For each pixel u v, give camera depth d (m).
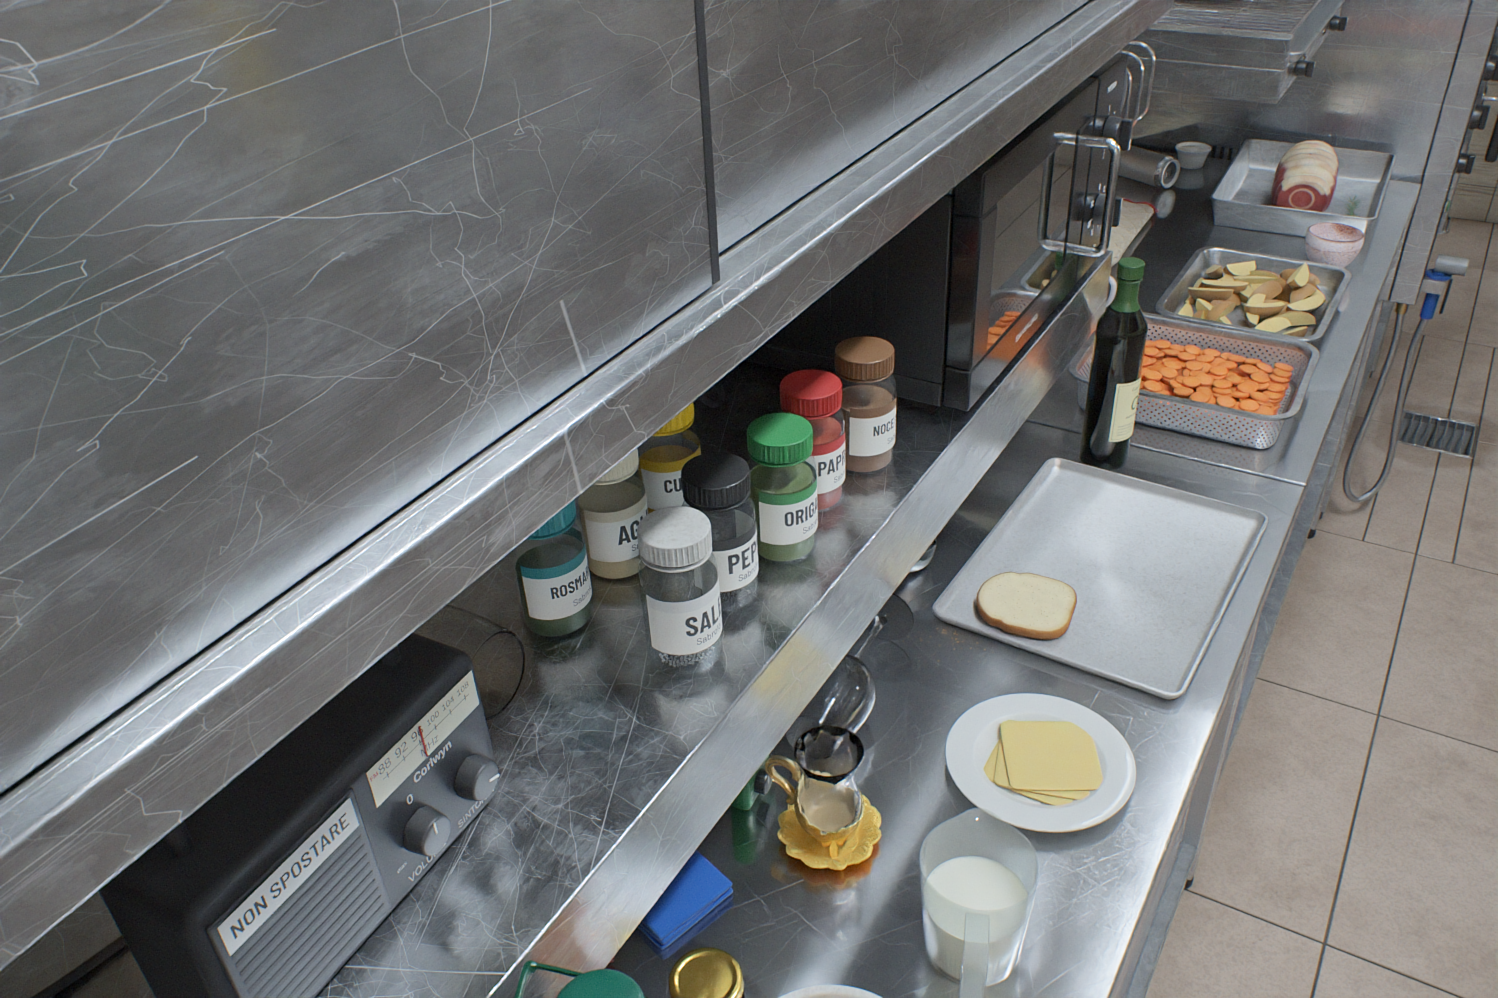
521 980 0.739
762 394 1.339
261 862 0.662
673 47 0.623
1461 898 2.142
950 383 1.251
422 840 0.763
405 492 0.537
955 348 1.226
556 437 0.595
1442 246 4.446
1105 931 1.087
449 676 0.778
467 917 0.785
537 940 0.769
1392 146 2.559
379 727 0.737
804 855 1.161
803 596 1.042
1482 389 3.588
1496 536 2.999
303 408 0.475
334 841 0.707
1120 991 1.734
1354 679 2.608
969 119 0.975
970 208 1.140
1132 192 2.583
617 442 0.641
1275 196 2.389
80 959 0.772
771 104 0.766
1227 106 2.104
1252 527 1.574
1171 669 1.361
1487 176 4.529
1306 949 2.073
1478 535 3.005
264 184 0.433
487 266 0.545
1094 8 1.260
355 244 0.476
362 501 0.515
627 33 0.588
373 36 0.457
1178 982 2.033
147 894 0.642
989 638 1.421
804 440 1.018
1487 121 4.441
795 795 1.156
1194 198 2.538
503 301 0.560
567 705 0.944
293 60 0.430
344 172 0.462
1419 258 2.642
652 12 0.601
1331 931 2.099
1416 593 2.834
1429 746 2.440
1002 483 1.689
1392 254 2.259
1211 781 1.966
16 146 0.356
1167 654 1.382
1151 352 1.892
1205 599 1.459
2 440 0.375
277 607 0.485
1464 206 4.619
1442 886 2.165
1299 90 2.597
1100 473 1.679
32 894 0.405
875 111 0.899
